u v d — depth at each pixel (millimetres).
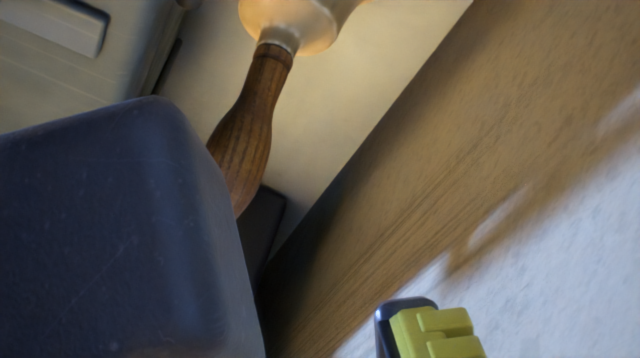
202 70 617
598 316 278
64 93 367
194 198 92
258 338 104
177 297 88
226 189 110
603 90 342
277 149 665
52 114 381
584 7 396
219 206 102
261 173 432
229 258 99
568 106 367
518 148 400
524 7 476
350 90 593
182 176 92
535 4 461
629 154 302
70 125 94
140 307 88
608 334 268
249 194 427
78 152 92
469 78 517
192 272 88
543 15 442
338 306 582
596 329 276
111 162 92
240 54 594
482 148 445
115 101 364
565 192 336
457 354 219
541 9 449
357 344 507
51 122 95
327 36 470
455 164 475
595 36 371
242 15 474
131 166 92
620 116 320
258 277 680
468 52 542
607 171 312
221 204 104
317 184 687
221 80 620
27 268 90
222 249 96
